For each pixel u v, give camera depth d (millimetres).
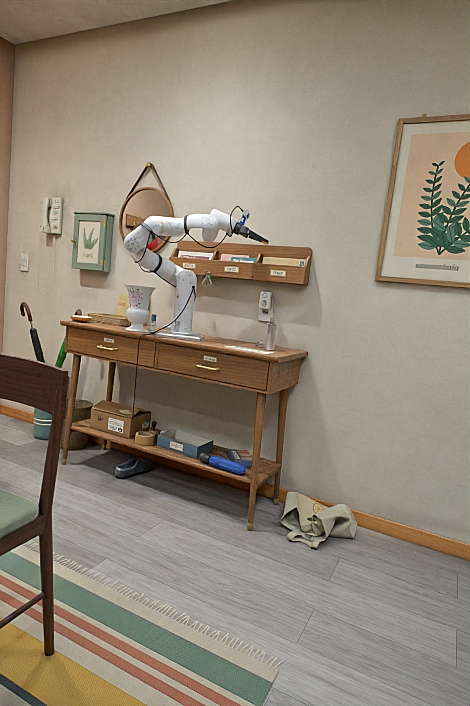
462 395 1981
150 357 2218
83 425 2577
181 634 1388
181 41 2468
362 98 2077
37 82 2955
